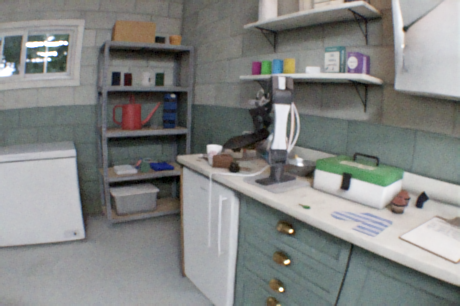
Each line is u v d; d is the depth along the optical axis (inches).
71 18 92.61
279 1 70.35
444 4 29.02
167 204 123.55
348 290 32.78
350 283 32.58
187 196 69.43
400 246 26.53
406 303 25.55
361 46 52.51
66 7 90.04
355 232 30.89
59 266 71.77
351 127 57.02
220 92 97.92
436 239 26.53
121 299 63.19
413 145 45.29
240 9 84.94
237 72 89.03
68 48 96.58
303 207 38.81
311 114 66.24
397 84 39.17
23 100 88.58
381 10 46.73
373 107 52.01
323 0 52.30
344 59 51.35
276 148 49.40
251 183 49.76
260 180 49.35
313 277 38.51
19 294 53.38
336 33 57.11
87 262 77.41
